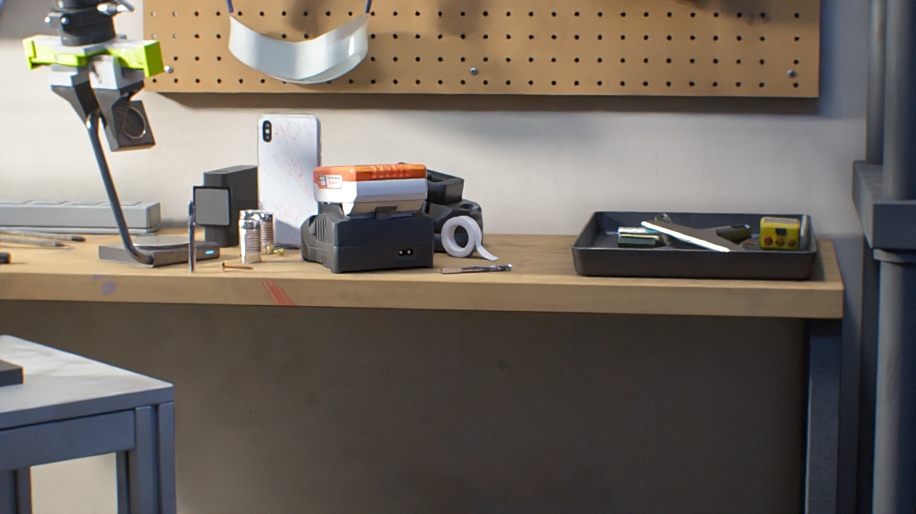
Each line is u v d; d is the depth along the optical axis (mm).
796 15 2275
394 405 2405
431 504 2416
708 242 2080
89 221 2350
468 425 2396
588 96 2321
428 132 2353
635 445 2371
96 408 1799
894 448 1938
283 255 2186
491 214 2356
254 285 2045
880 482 1950
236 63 2347
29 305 2451
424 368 2394
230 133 2386
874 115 2225
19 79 2413
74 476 2475
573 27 2287
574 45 2290
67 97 2119
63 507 2483
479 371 2385
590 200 2338
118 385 1842
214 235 2243
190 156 2397
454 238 2196
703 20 2266
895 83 1892
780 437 2346
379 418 2410
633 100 2314
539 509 2398
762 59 2276
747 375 2341
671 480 2371
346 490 2428
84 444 1797
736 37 2263
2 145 2427
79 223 2352
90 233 2353
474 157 2349
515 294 2009
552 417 2380
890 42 1893
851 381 2325
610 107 2319
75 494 2478
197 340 2428
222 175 2230
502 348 2377
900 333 1921
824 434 2006
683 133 2312
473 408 2392
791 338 2328
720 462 2360
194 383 2436
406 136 2357
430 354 2390
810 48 2254
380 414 2409
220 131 2387
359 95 2358
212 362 2429
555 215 2346
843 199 2297
